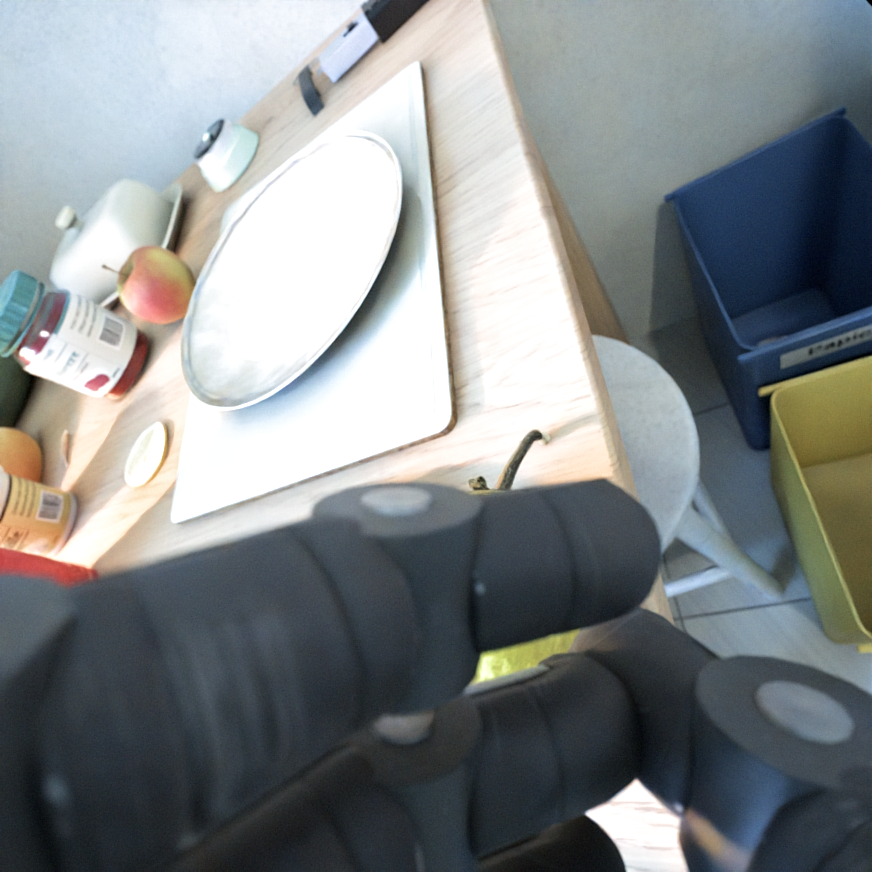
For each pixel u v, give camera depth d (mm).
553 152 618
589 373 192
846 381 516
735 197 651
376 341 258
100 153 564
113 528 368
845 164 589
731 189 639
